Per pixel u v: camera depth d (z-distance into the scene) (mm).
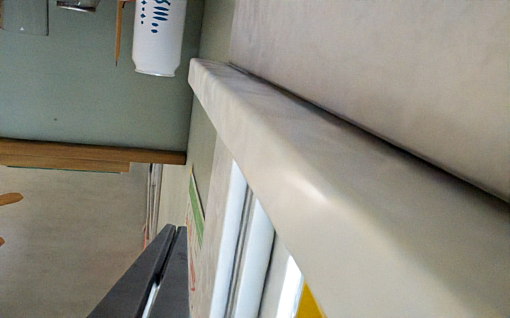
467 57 101
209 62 395
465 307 51
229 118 199
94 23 783
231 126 193
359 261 73
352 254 76
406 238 66
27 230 3030
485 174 93
